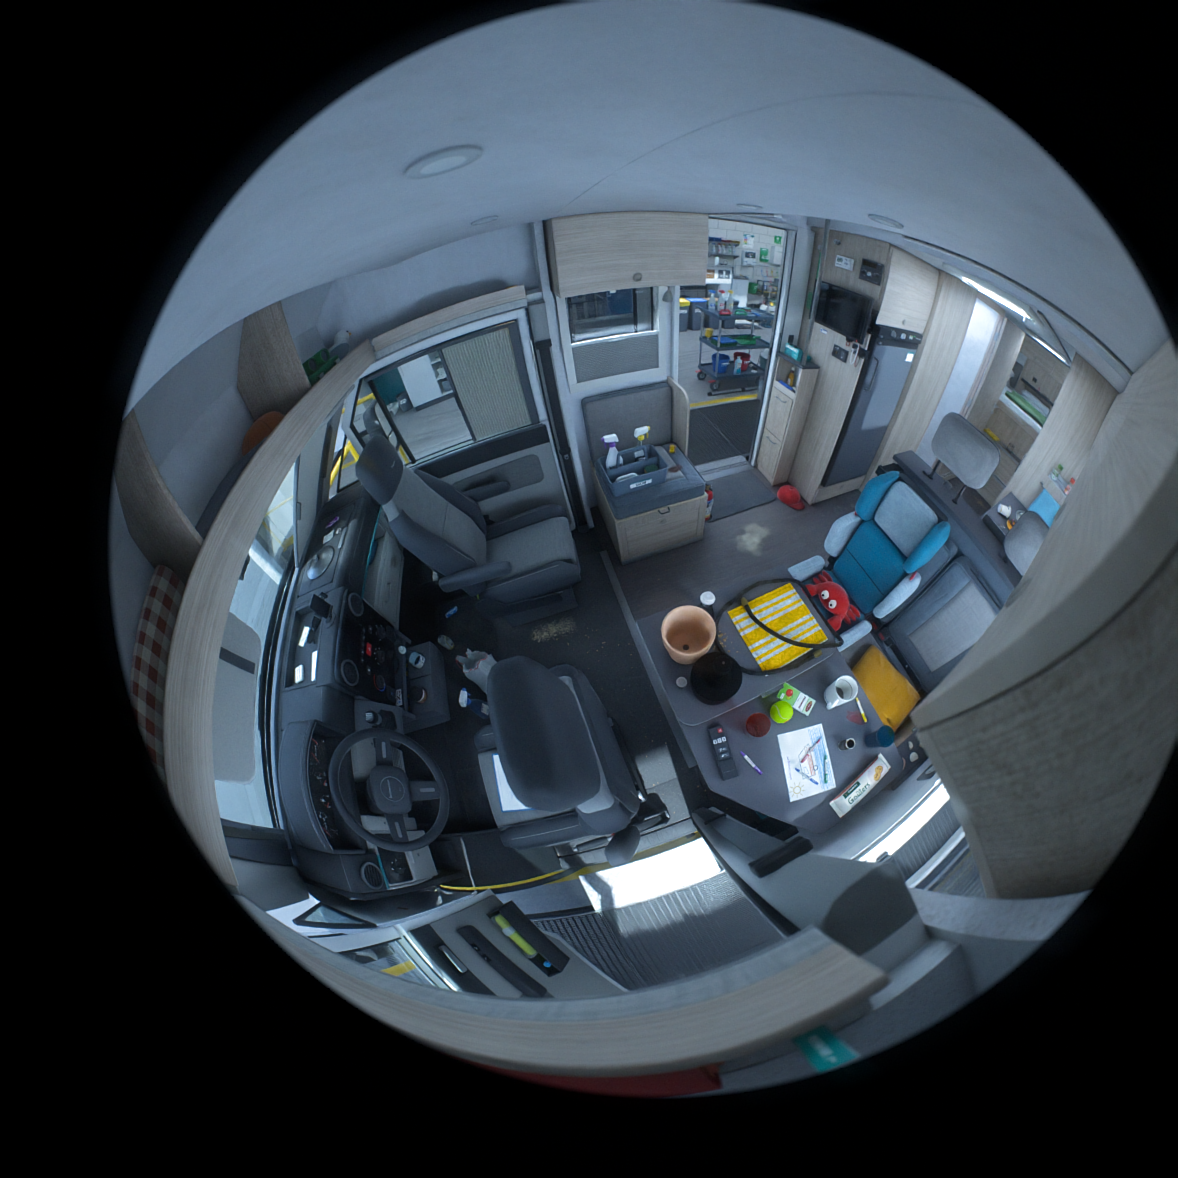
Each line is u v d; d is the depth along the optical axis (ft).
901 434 6.659
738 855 1.333
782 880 0.669
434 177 0.427
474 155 0.363
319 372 1.923
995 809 0.296
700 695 2.703
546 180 0.894
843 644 3.503
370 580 4.063
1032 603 0.374
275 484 1.249
